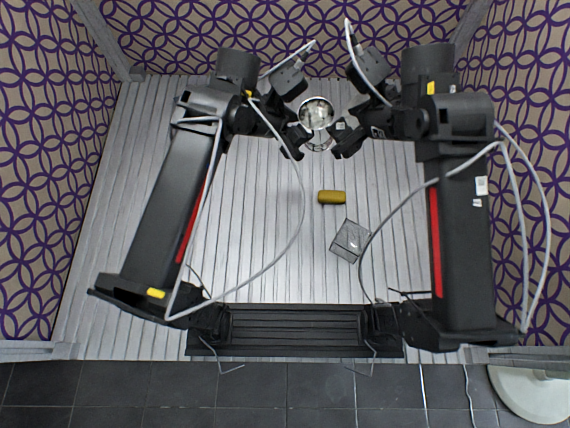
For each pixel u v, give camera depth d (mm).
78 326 811
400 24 938
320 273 866
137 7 900
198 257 877
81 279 849
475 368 1468
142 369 1445
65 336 796
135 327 807
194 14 917
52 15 787
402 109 417
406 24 938
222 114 393
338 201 920
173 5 893
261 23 940
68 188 853
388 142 1028
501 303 781
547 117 648
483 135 339
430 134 349
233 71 447
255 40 992
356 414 1393
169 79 1123
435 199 359
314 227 915
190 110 399
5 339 672
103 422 1366
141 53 1041
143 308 405
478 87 893
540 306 658
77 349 777
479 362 756
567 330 593
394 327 528
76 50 876
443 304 356
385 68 442
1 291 661
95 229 902
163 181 381
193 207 385
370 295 846
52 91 791
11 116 678
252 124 498
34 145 739
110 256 874
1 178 657
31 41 726
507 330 341
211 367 1452
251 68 455
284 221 920
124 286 350
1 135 655
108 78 1028
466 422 1388
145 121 1043
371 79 434
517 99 736
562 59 614
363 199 951
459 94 343
